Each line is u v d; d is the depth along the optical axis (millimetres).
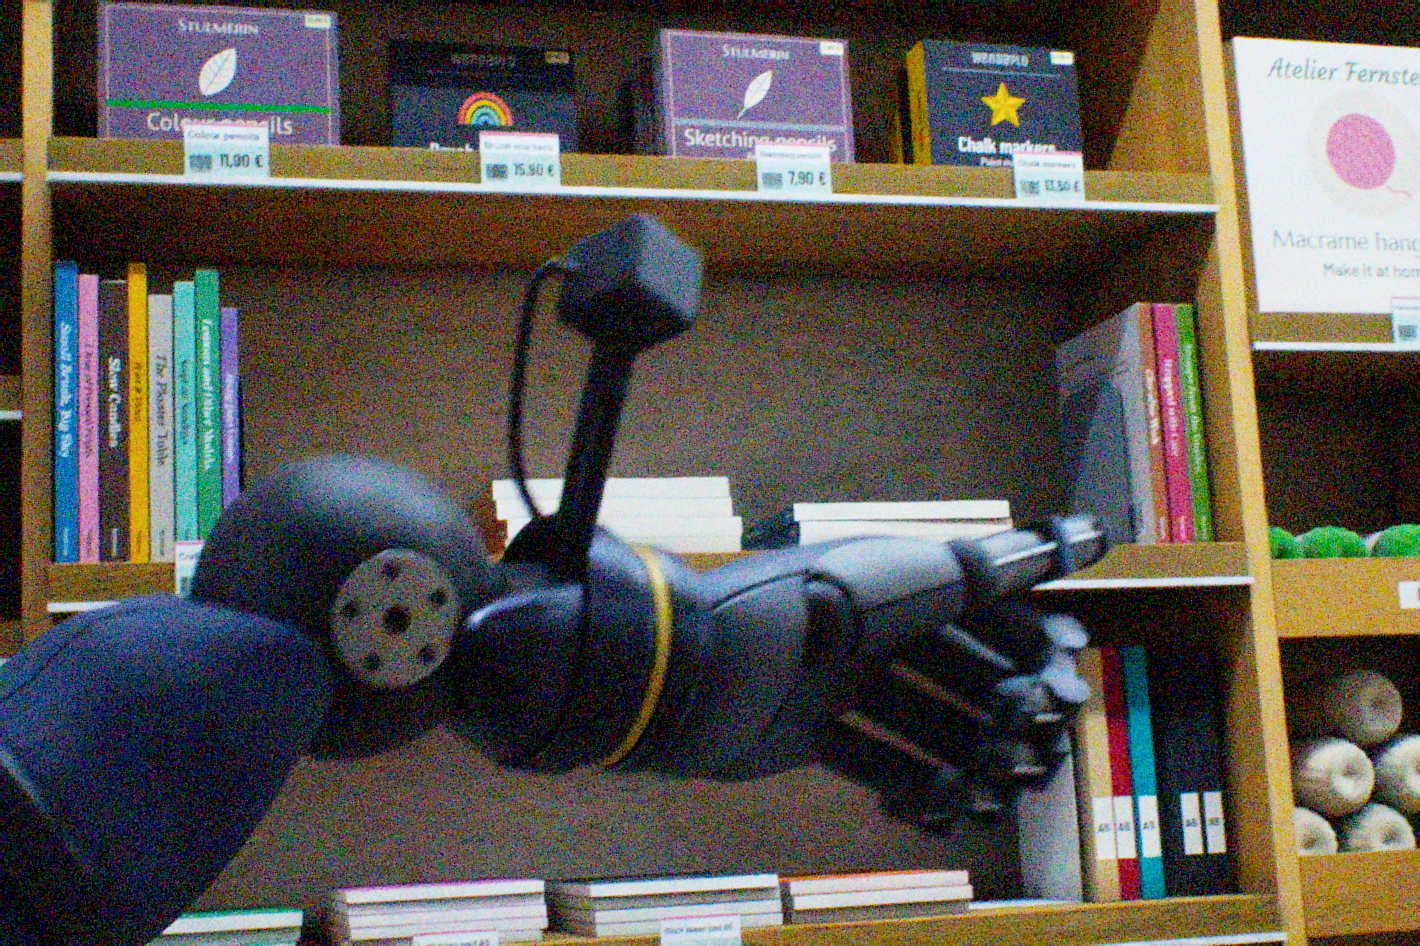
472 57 1824
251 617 472
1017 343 2071
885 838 1951
